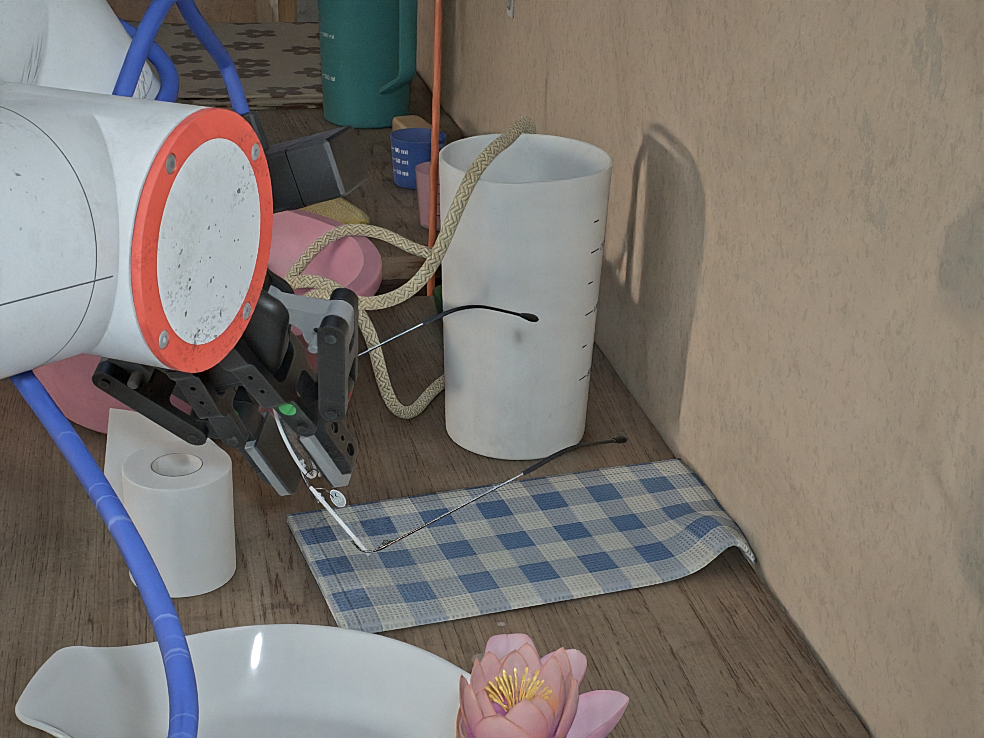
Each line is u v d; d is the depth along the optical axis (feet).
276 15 15.519
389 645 2.839
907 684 2.733
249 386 2.214
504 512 3.545
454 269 3.685
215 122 1.496
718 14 3.450
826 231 2.956
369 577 3.267
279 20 15.105
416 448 3.874
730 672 3.030
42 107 1.433
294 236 4.392
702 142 3.599
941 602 2.592
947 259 2.506
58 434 1.554
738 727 2.869
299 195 2.239
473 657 3.049
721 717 2.896
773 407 3.267
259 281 1.639
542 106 5.063
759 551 3.394
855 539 2.908
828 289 2.962
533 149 3.882
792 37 3.059
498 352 3.682
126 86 1.875
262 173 1.605
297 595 3.236
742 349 3.424
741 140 3.358
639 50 4.023
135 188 1.412
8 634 3.073
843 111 2.852
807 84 3.002
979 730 2.492
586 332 3.763
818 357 3.026
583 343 3.767
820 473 3.049
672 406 3.927
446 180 3.623
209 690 2.821
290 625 2.871
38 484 3.642
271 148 2.289
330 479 2.367
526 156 3.890
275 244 4.421
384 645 2.842
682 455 3.872
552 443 3.823
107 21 1.893
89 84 1.860
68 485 3.642
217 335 1.570
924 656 2.663
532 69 5.167
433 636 3.112
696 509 3.569
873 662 2.863
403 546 3.401
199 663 2.821
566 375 3.759
